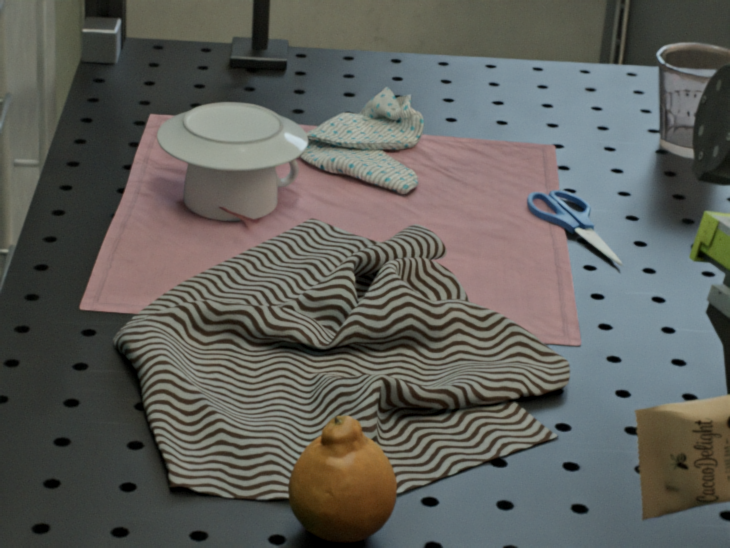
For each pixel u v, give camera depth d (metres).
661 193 1.677
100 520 1.176
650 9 2.401
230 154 1.525
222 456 1.243
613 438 1.302
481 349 1.388
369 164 1.658
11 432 1.260
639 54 2.445
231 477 1.224
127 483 1.217
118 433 1.267
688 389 1.369
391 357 1.380
